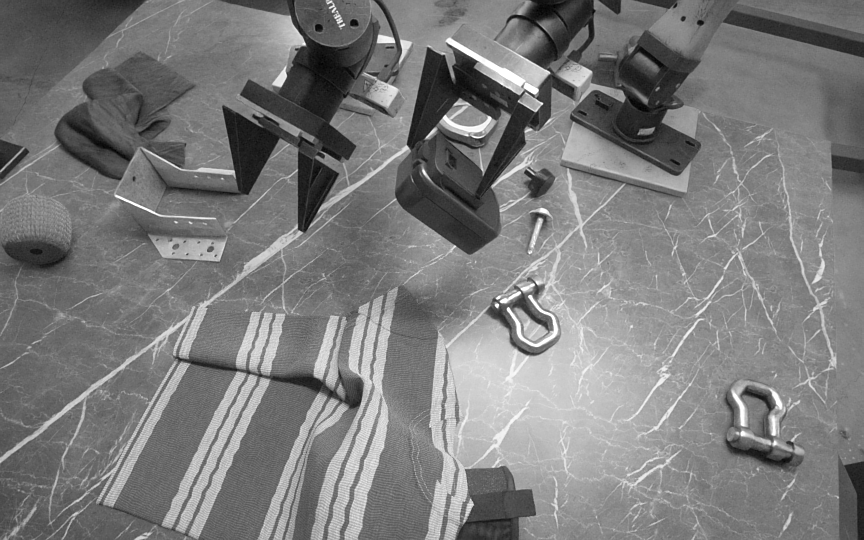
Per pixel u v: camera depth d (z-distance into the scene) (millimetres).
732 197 712
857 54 1983
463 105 808
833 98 2036
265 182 736
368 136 778
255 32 908
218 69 860
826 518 510
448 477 484
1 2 2435
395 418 529
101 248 683
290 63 829
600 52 2190
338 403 569
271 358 590
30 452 552
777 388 577
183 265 668
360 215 704
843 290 1606
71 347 612
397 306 631
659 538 503
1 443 557
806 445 545
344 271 660
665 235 682
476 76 441
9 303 643
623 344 606
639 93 648
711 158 748
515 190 723
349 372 550
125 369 598
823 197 711
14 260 675
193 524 512
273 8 2376
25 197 634
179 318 630
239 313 629
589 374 588
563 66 517
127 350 610
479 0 2385
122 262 671
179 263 670
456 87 492
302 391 579
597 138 752
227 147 771
